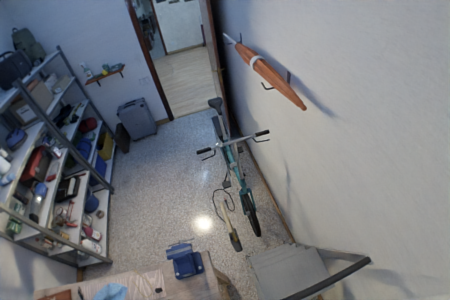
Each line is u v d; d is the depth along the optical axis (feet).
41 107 4.299
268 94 4.376
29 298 3.140
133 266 5.918
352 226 2.688
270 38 3.263
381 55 1.397
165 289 3.086
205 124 10.226
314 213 3.959
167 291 3.065
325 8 1.753
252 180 7.929
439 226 1.283
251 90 5.550
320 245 4.100
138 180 8.228
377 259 2.243
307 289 1.883
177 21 15.621
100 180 7.031
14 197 3.616
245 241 6.431
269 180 6.928
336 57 1.945
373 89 1.635
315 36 2.123
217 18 6.559
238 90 7.144
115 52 6.921
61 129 6.123
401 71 1.277
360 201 2.364
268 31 3.225
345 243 3.006
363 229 2.433
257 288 2.429
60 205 5.461
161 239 6.551
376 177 1.968
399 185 1.667
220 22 6.331
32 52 4.326
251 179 7.961
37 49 4.495
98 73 7.211
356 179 2.333
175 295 3.024
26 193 4.250
